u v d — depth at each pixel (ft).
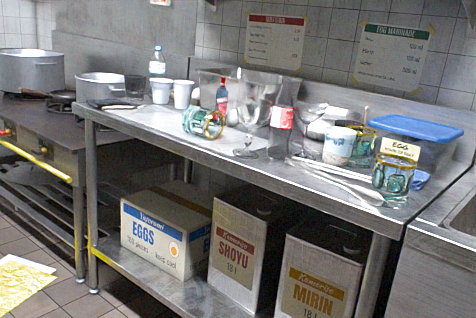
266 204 4.587
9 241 6.806
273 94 4.582
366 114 4.481
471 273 2.492
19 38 8.793
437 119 4.187
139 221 5.248
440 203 3.067
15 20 8.636
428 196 3.177
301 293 4.036
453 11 3.999
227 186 6.343
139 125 4.254
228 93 4.707
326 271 3.821
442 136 3.609
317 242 3.903
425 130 3.768
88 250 5.575
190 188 5.879
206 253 5.178
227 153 3.640
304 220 4.286
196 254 5.018
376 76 4.583
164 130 4.126
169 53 6.403
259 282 4.421
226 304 4.682
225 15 5.724
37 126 5.904
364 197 2.970
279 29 5.231
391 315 2.877
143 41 6.881
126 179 7.989
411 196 3.142
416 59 4.289
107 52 7.382
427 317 2.718
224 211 4.551
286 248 4.024
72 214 7.860
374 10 4.460
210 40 5.982
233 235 4.523
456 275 2.549
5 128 6.404
